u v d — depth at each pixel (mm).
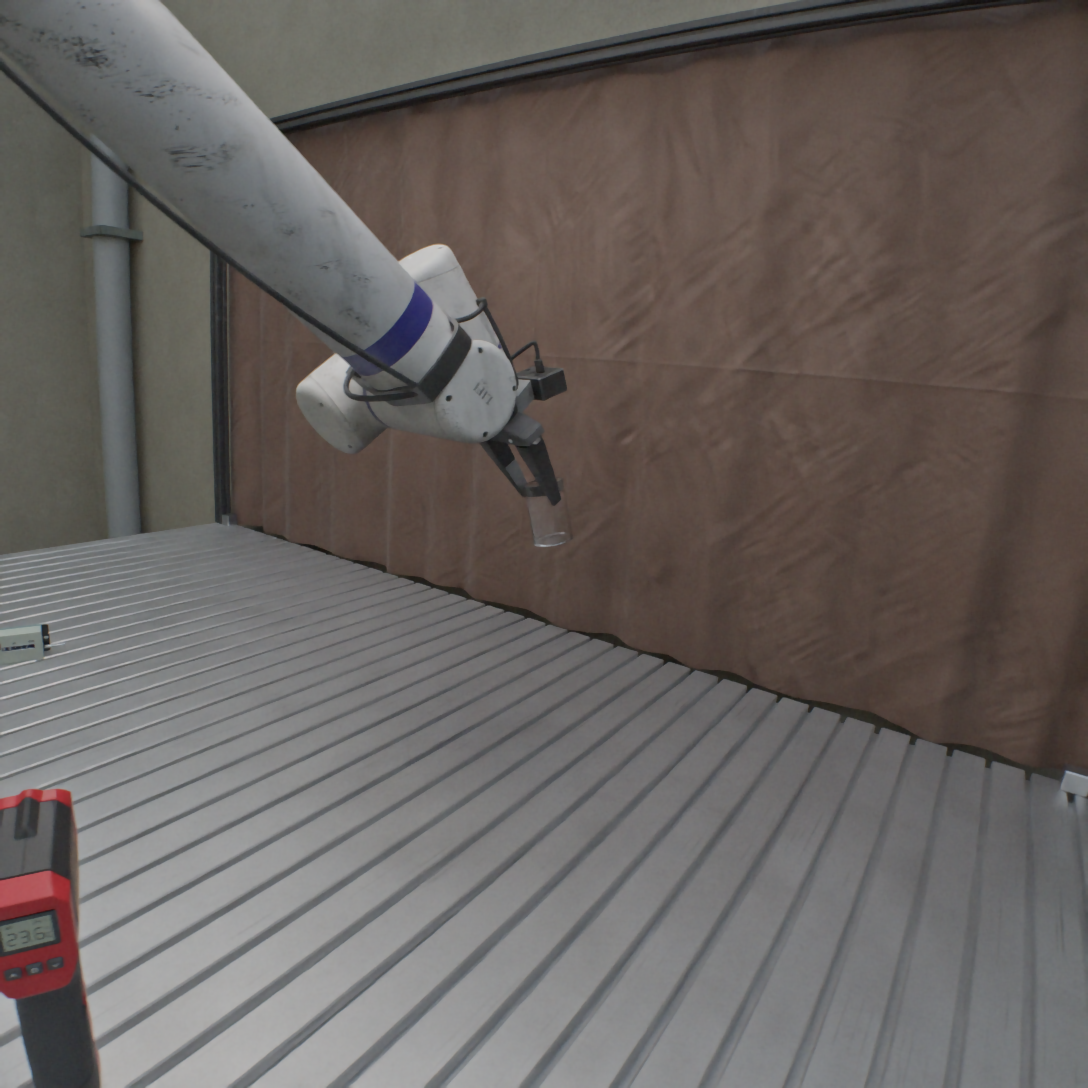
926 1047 473
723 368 1031
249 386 1725
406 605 1311
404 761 797
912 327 889
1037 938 580
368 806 710
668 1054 462
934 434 902
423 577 1483
